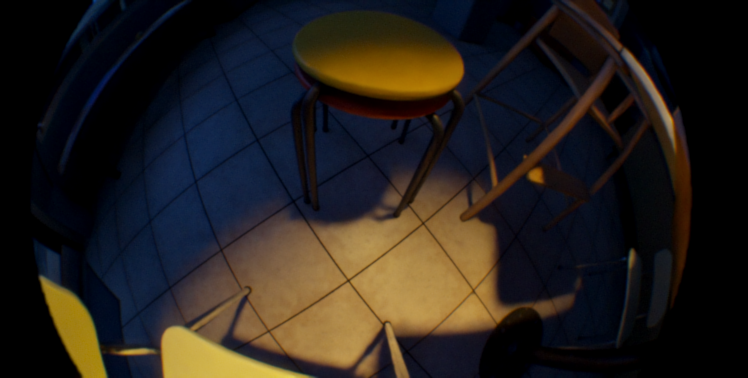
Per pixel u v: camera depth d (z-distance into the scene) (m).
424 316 0.601
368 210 0.711
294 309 0.577
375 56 0.282
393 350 0.352
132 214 0.589
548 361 0.336
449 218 0.727
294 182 0.722
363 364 0.531
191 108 0.813
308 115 0.300
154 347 0.139
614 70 0.122
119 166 0.654
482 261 0.680
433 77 0.274
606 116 0.283
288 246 0.645
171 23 0.825
